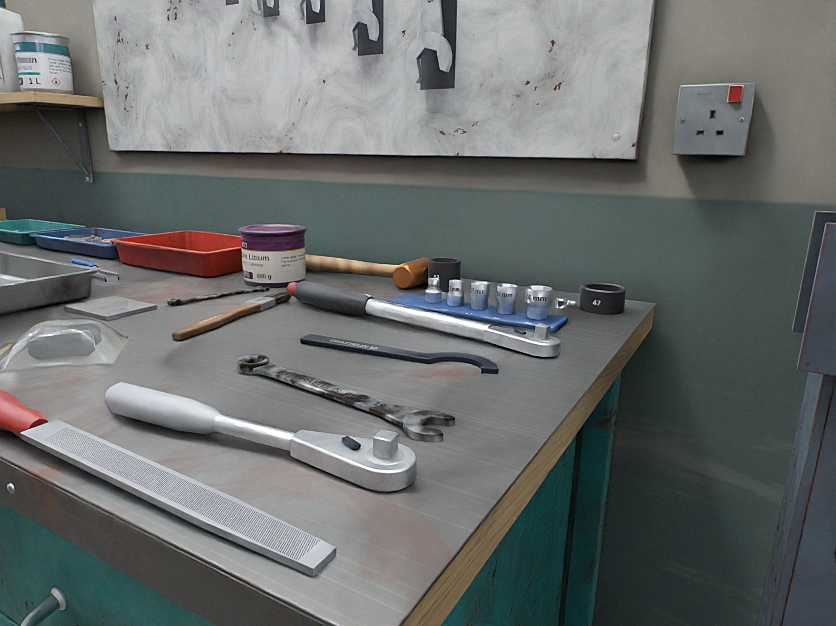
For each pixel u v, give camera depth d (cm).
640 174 83.2
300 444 38.7
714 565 90.0
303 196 114.9
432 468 38.9
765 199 76.2
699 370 84.9
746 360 81.5
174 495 33.8
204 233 116.7
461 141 93.8
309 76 105.9
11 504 40.4
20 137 160.5
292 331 68.3
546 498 76.2
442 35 88.7
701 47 76.1
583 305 79.8
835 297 41.8
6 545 53.7
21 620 55.9
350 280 96.5
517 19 85.3
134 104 131.3
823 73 70.4
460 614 54.4
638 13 77.3
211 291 87.2
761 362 80.6
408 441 42.5
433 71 93.6
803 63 71.2
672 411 88.1
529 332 64.0
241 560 29.8
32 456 39.5
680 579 93.3
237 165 122.0
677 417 88.0
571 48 82.4
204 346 62.5
